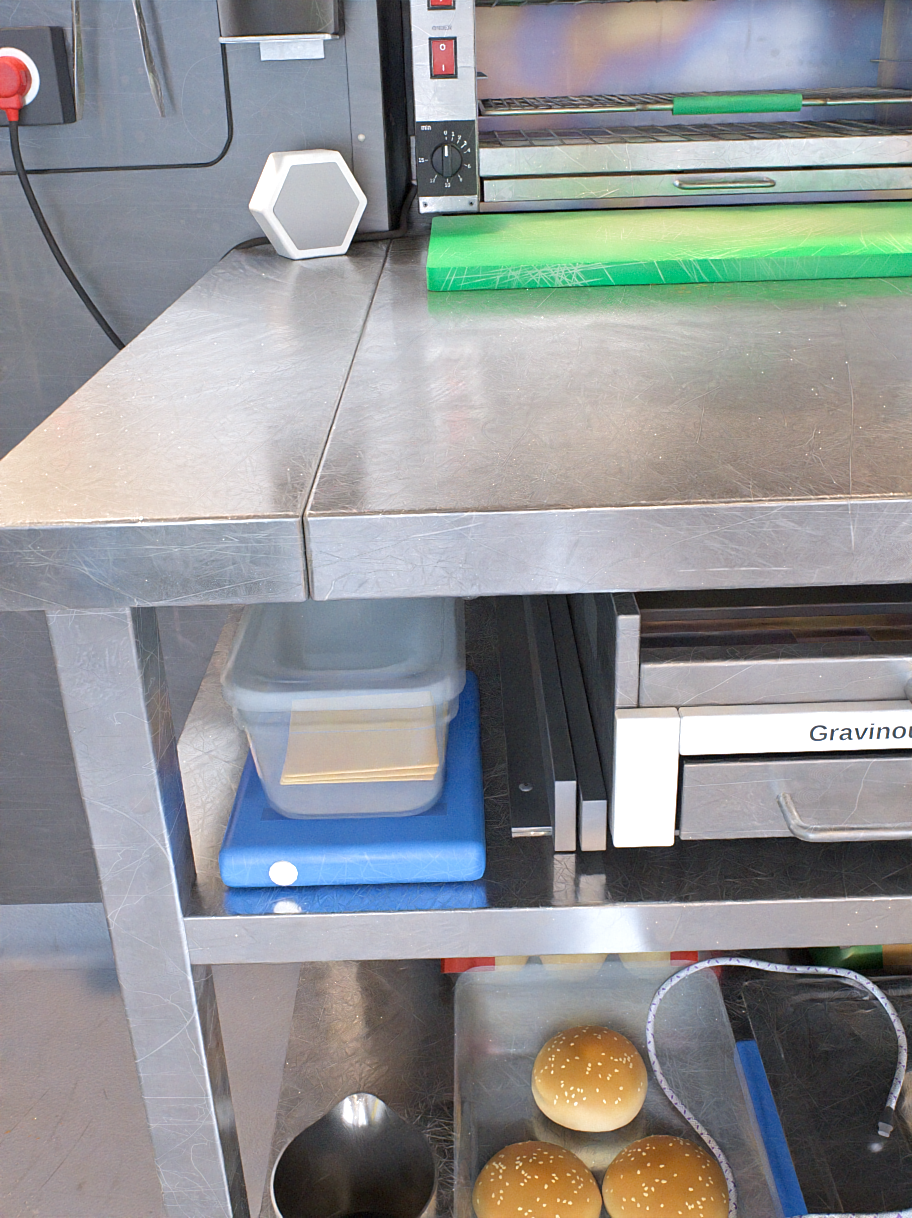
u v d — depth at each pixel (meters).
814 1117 0.946
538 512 0.484
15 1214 1.223
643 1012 1.182
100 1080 1.383
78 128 1.146
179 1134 0.671
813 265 0.911
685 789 0.598
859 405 0.599
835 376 0.652
